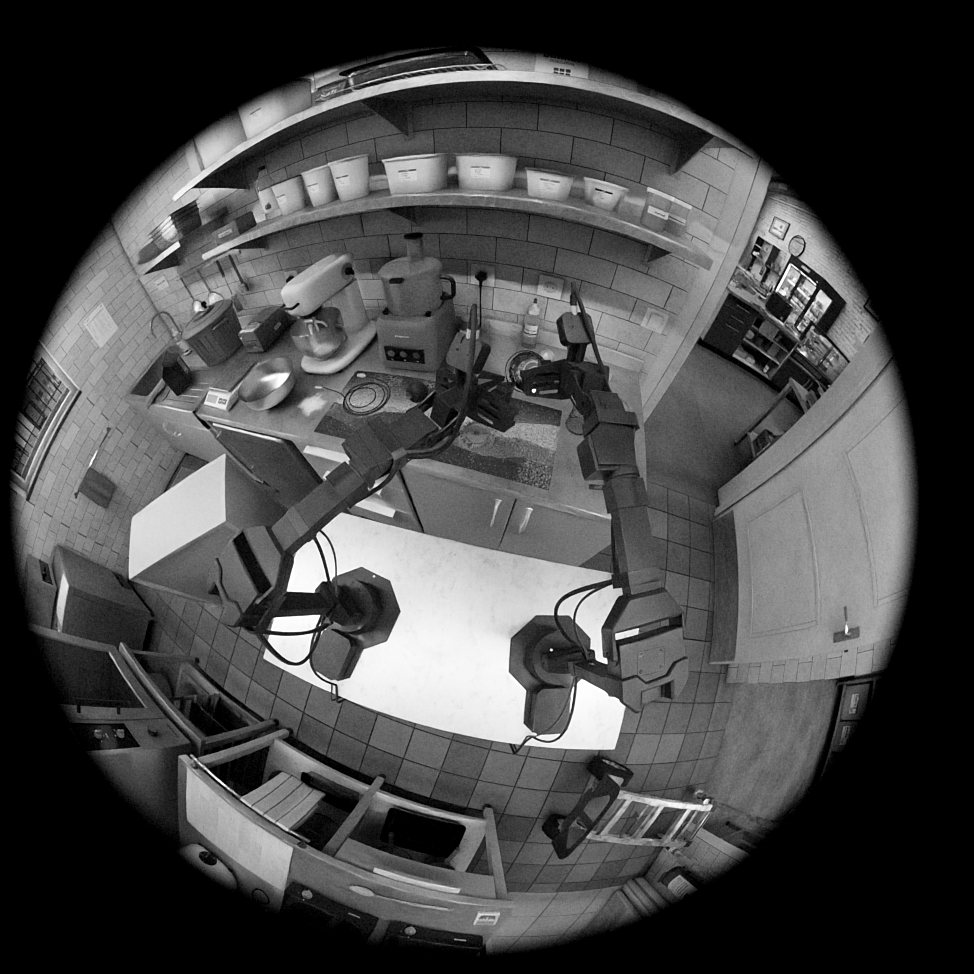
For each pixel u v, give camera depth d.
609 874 0.635
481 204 0.452
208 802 0.356
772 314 1.780
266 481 1.648
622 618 0.266
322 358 0.966
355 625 0.605
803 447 0.866
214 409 0.952
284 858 0.310
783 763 0.704
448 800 1.025
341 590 0.611
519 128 0.343
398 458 0.351
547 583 0.724
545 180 0.381
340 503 0.341
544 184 0.392
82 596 0.665
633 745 1.108
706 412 2.126
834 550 0.577
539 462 0.805
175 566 0.923
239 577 0.286
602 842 0.806
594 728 0.556
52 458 0.578
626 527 0.298
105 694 0.464
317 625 0.535
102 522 1.150
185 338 0.880
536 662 0.570
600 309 0.836
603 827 0.726
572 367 0.385
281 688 1.264
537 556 1.207
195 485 0.952
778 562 0.954
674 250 0.389
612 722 0.558
